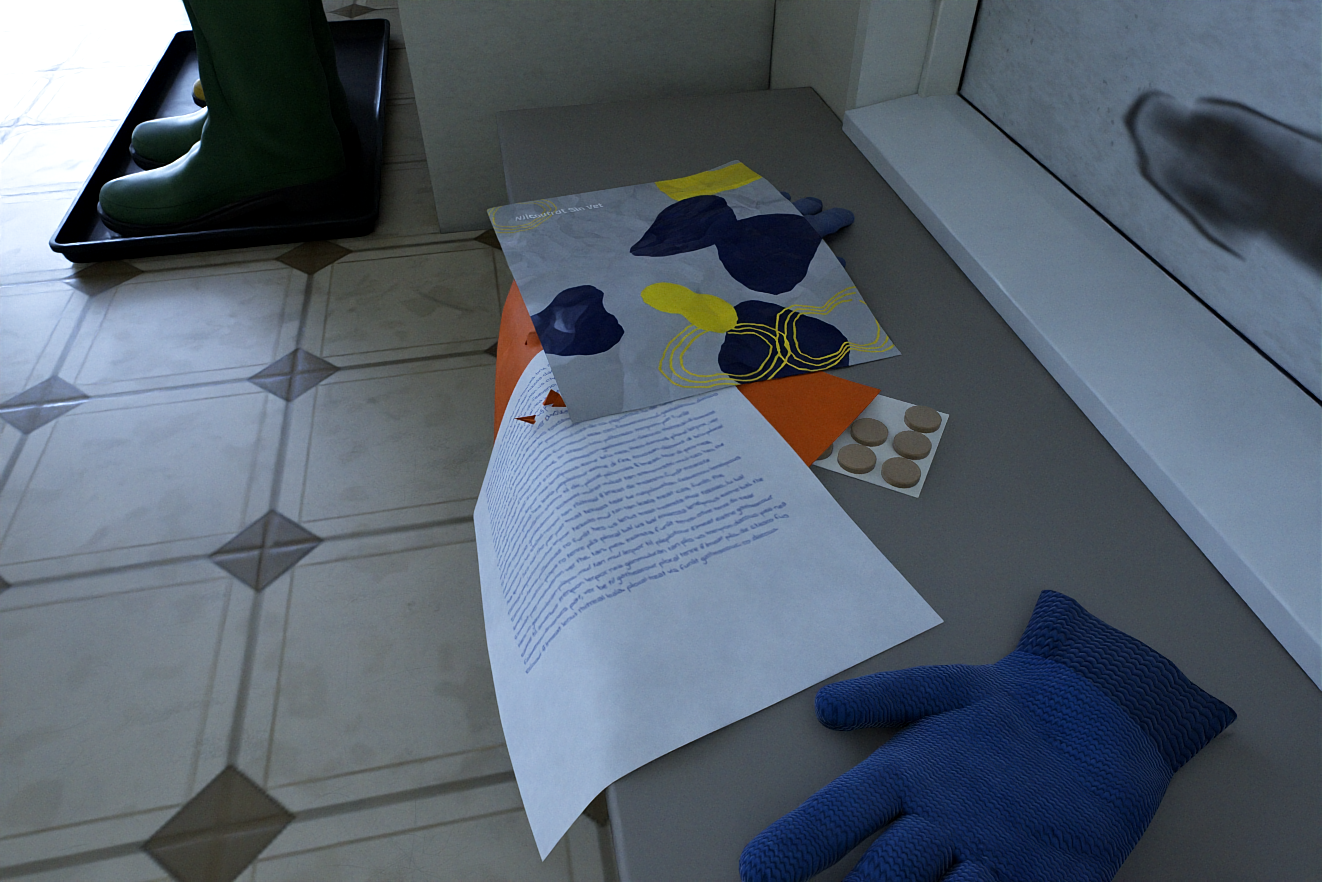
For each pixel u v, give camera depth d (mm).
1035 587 426
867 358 559
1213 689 385
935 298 610
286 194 1081
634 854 333
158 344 905
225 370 873
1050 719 361
